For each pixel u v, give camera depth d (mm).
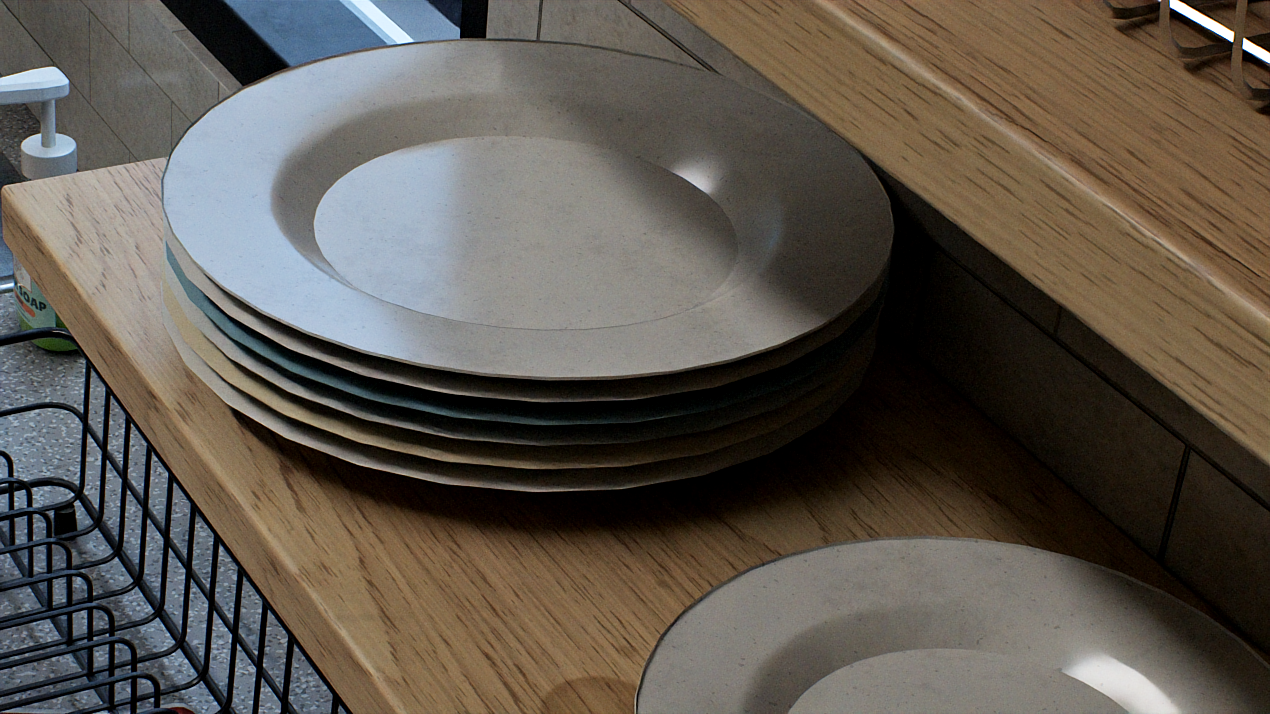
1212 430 897
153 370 985
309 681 1441
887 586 827
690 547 919
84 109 1869
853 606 818
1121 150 498
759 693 782
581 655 863
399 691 840
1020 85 518
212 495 942
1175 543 927
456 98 1059
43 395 1656
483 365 884
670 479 914
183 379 982
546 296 956
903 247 1033
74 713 1366
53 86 1612
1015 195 503
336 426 908
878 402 1008
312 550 899
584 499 938
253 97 1035
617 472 917
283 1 1629
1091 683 810
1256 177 494
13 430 1620
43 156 1632
